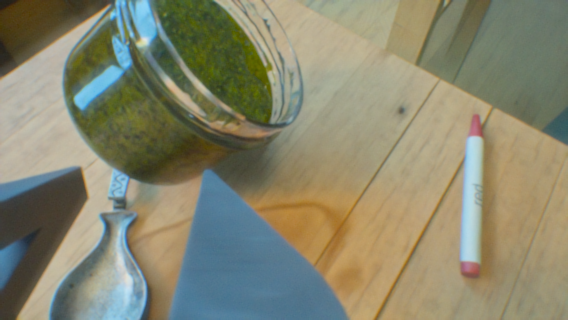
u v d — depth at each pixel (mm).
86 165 210
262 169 215
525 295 191
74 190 102
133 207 200
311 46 261
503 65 1287
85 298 177
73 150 213
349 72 252
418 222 206
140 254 189
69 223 102
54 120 222
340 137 228
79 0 1043
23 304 88
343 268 192
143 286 176
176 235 195
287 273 54
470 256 190
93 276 182
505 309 188
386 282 190
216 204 80
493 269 196
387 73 254
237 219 72
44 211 91
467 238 195
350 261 194
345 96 243
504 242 204
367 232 201
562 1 1459
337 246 196
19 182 89
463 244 195
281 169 216
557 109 1212
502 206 213
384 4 555
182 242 192
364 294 187
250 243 63
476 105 246
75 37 252
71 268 184
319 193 210
